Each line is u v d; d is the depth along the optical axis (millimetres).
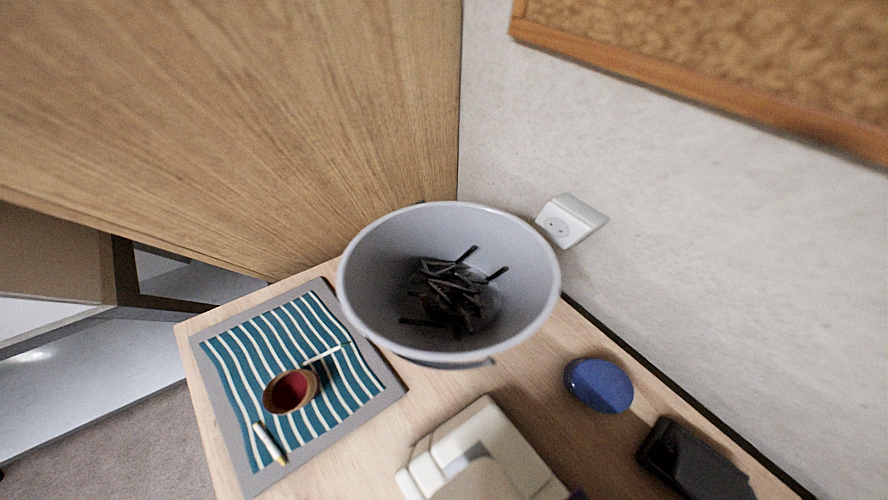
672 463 357
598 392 380
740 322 294
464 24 316
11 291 321
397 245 401
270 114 292
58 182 248
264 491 344
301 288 505
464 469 236
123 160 259
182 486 854
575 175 338
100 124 229
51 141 222
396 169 480
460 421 345
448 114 429
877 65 131
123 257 509
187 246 387
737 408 395
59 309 369
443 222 395
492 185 518
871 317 203
